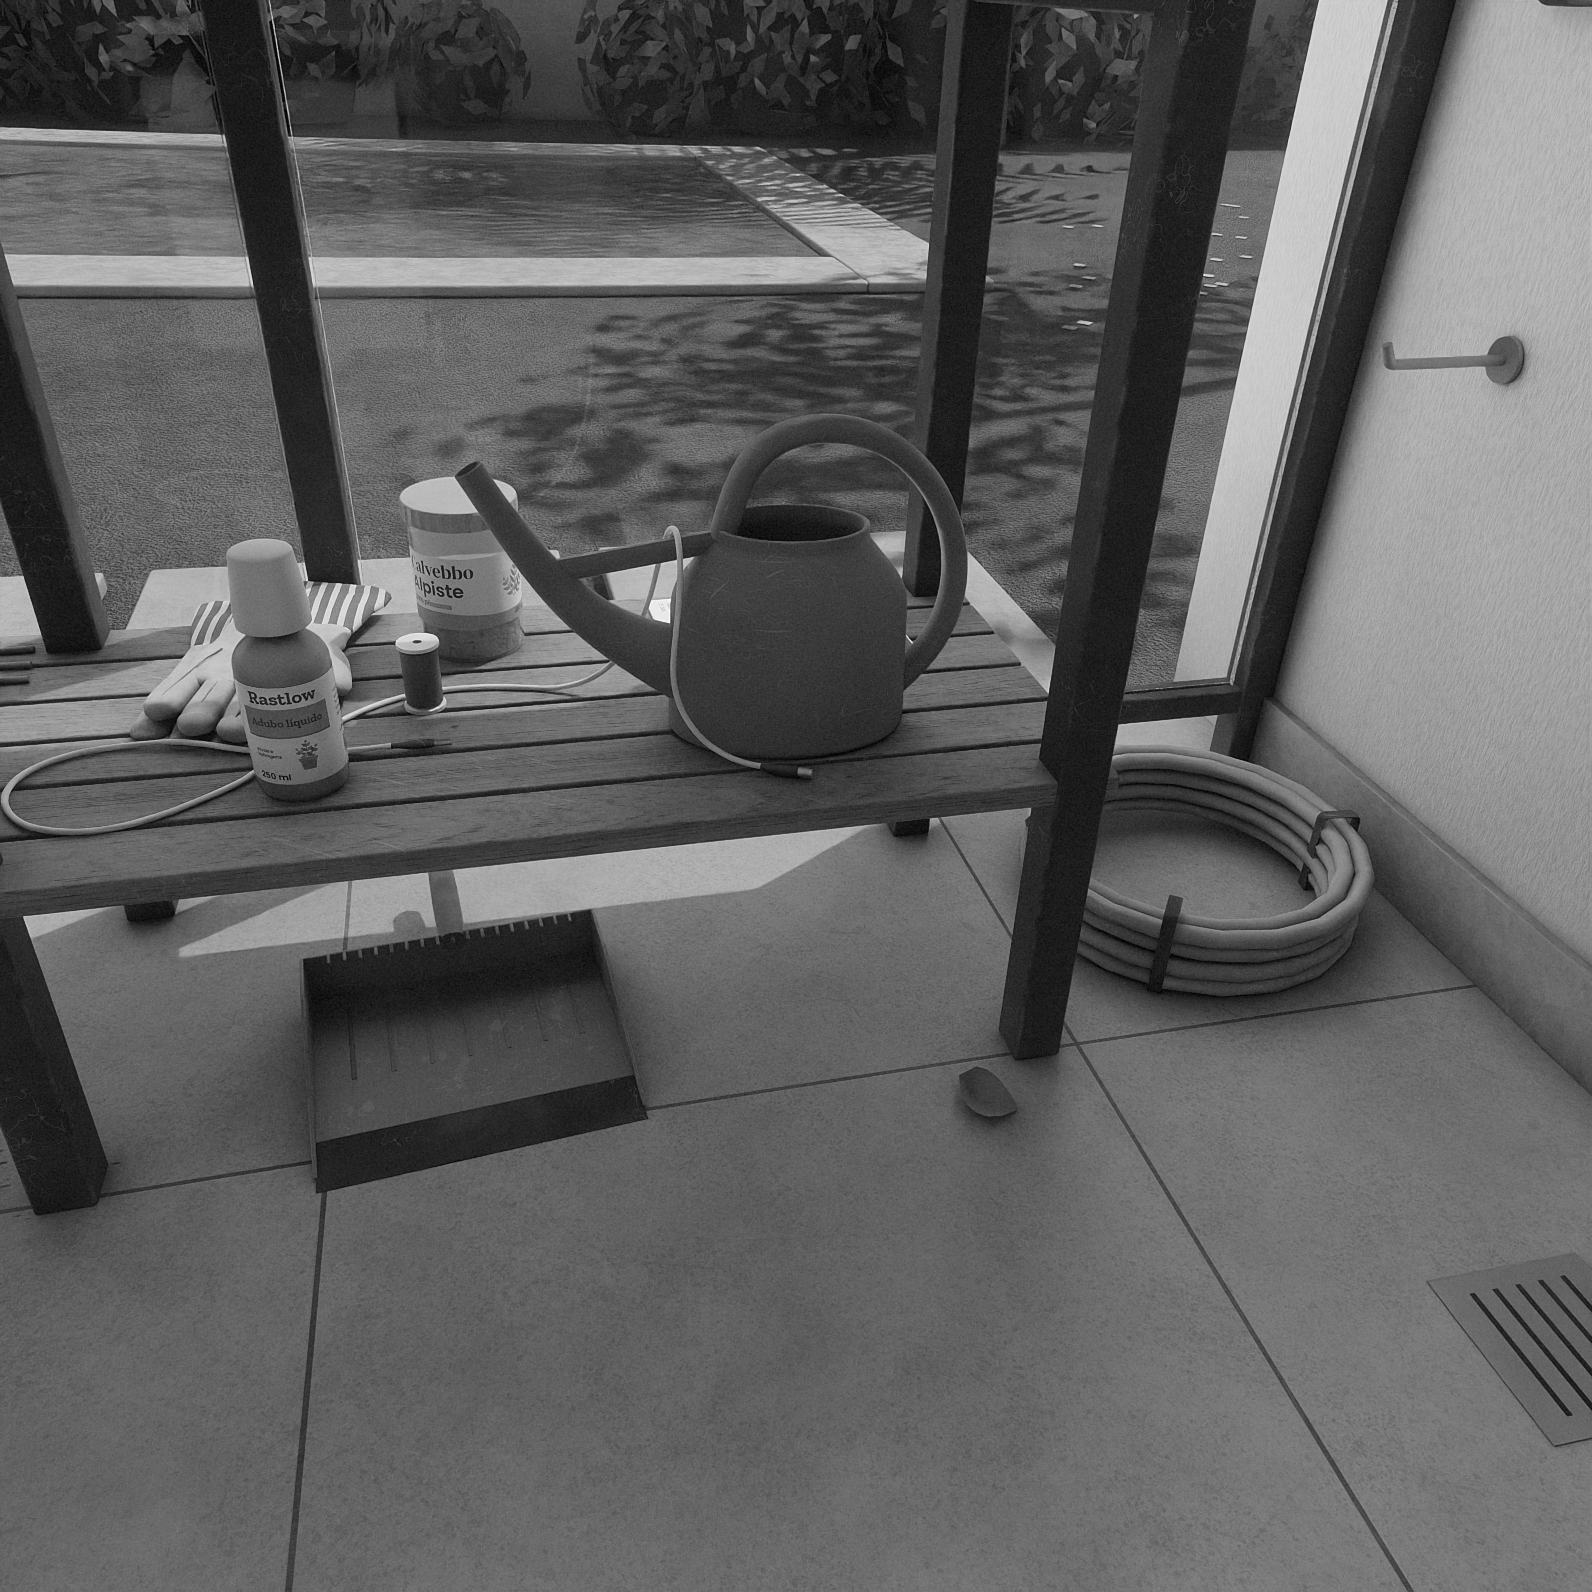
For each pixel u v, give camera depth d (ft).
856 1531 2.481
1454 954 3.992
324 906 4.041
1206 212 2.469
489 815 2.895
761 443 2.896
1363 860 4.022
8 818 2.820
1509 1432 2.710
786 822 2.971
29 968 2.773
